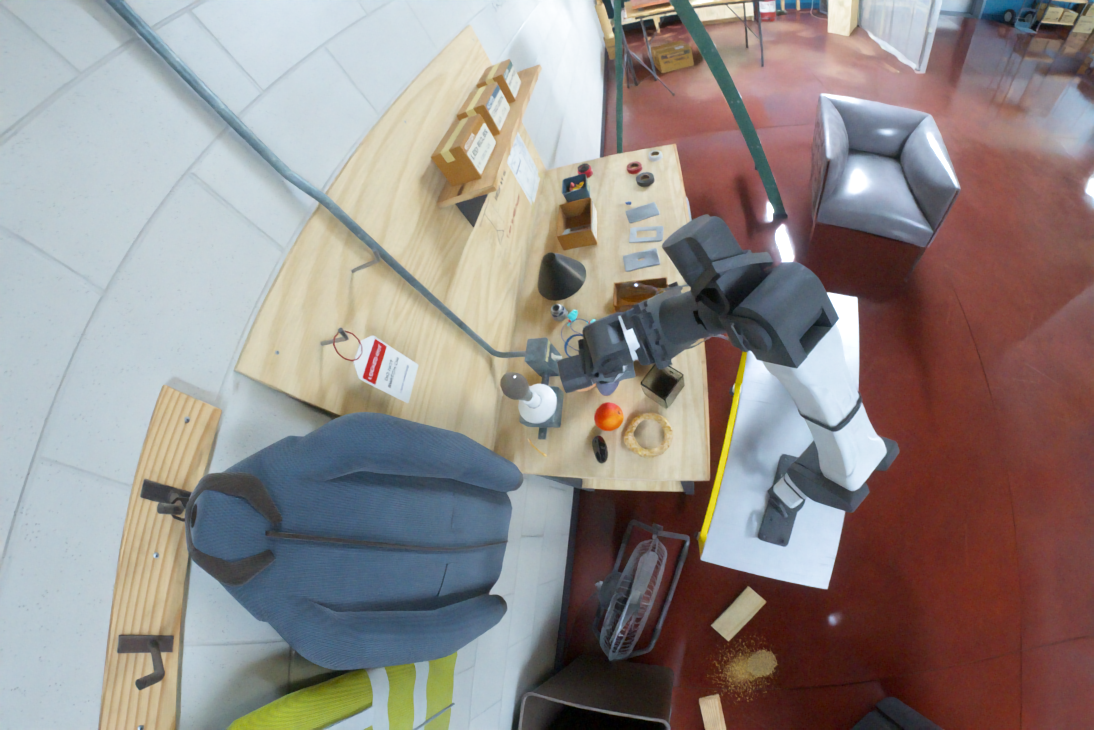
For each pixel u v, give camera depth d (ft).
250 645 1.026
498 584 3.206
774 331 0.827
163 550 0.783
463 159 2.431
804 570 1.901
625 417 2.984
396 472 1.673
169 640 0.663
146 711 0.458
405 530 1.689
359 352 1.768
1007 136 4.713
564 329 3.610
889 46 7.885
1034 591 1.955
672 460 2.683
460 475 2.150
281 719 0.827
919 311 4.644
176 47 0.770
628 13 8.869
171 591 0.756
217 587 0.989
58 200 0.497
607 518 5.339
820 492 1.102
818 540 1.954
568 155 6.361
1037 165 4.058
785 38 9.900
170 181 0.930
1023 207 4.052
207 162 1.084
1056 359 2.941
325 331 1.741
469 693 2.449
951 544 3.019
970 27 6.840
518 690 3.221
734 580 4.238
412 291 2.426
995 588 2.340
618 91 4.936
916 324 4.594
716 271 0.944
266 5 1.123
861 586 3.437
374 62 2.009
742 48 10.302
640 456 2.790
